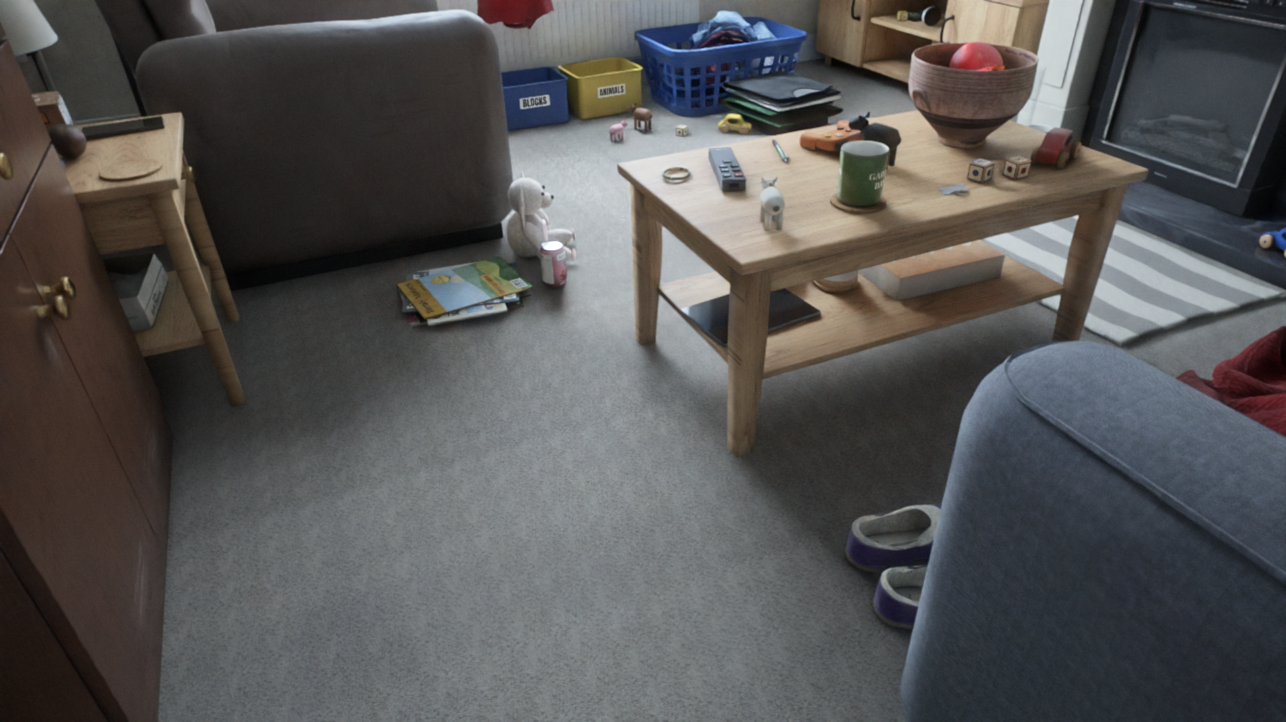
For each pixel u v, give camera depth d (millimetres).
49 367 1056
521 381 1803
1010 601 753
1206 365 1789
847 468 1537
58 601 898
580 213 2566
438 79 2072
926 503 1455
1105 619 655
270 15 2493
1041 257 2218
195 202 1874
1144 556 611
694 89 3278
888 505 1453
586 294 2127
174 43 1872
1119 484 632
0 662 902
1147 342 1870
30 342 1015
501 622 1261
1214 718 587
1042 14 2916
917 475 1516
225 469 1581
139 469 1339
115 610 1063
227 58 1882
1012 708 787
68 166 1542
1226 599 563
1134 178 1607
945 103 1640
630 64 3445
